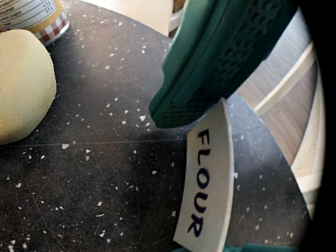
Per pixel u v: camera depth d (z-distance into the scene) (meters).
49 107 0.114
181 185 0.056
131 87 0.091
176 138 0.066
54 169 0.097
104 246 0.064
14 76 0.083
